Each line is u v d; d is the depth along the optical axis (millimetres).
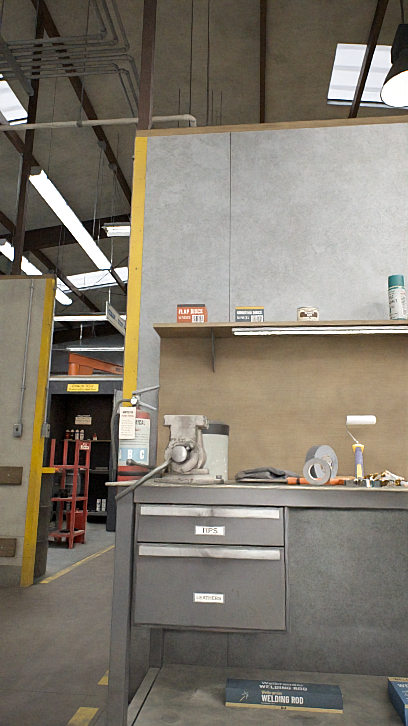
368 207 2397
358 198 2412
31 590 3924
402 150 2439
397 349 2206
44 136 7282
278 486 1485
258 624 1450
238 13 5438
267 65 6072
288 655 2037
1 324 4544
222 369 2269
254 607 1460
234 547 1500
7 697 2105
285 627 1443
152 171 2558
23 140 7310
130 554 1519
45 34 5678
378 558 2076
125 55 3188
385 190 2406
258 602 1462
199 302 2387
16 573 4076
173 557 1512
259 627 1448
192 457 1516
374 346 2219
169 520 1536
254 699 1654
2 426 4345
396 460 2111
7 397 4395
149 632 2109
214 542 1509
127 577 1505
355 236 2374
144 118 2663
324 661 2019
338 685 1698
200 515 1496
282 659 2036
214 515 1492
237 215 2459
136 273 2452
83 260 11336
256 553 1458
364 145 2466
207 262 2425
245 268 2398
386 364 2197
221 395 2245
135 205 2529
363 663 2003
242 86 6471
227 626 1457
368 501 1487
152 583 1503
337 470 2127
